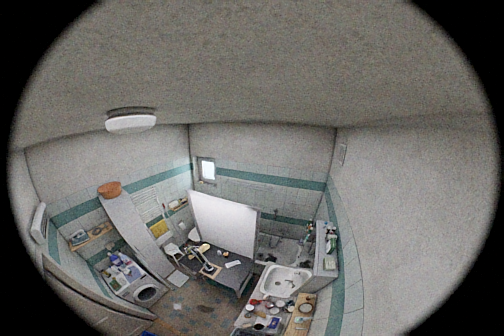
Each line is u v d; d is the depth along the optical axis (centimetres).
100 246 70.8
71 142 50.3
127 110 33.0
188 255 139.8
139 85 17.6
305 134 153.0
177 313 71.6
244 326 43.3
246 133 178.7
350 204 71.0
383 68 8.5
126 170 121.1
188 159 225.2
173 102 40.0
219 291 132.8
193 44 9.1
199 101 43.3
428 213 13.5
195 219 157.2
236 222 131.8
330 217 105.1
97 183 84.4
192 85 24.6
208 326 61.1
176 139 191.9
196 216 155.6
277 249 215.3
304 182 171.4
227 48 11.0
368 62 8.8
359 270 31.3
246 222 126.7
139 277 77.0
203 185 237.6
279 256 202.1
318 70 15.4
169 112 63.9
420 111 14.7
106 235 84.6
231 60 14.4
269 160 179.4
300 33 7.2
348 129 95.3
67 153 47.5
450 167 8.8
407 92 10.9
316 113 62.0
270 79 22.4
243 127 177.4
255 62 15.2
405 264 12.6
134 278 71.5
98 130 78.3
